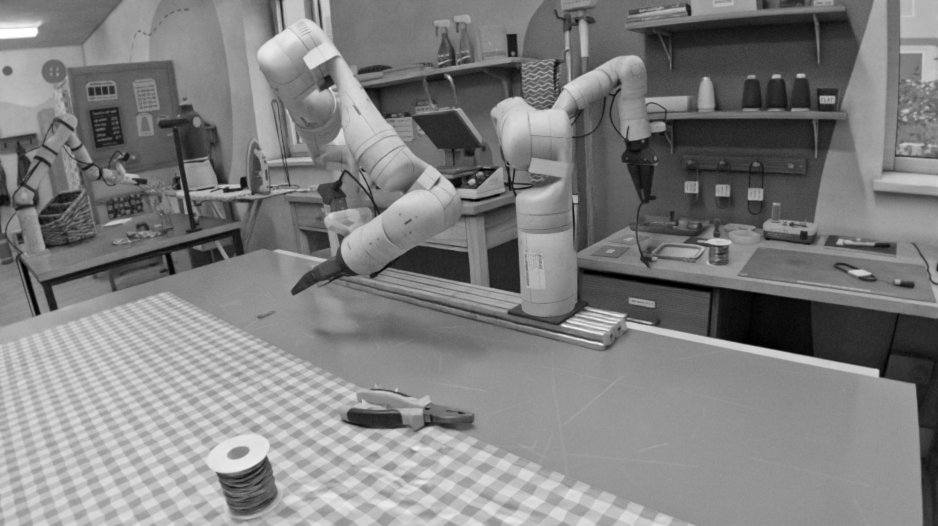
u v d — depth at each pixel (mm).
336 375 773
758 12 1328
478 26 2187
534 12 1998
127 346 925
